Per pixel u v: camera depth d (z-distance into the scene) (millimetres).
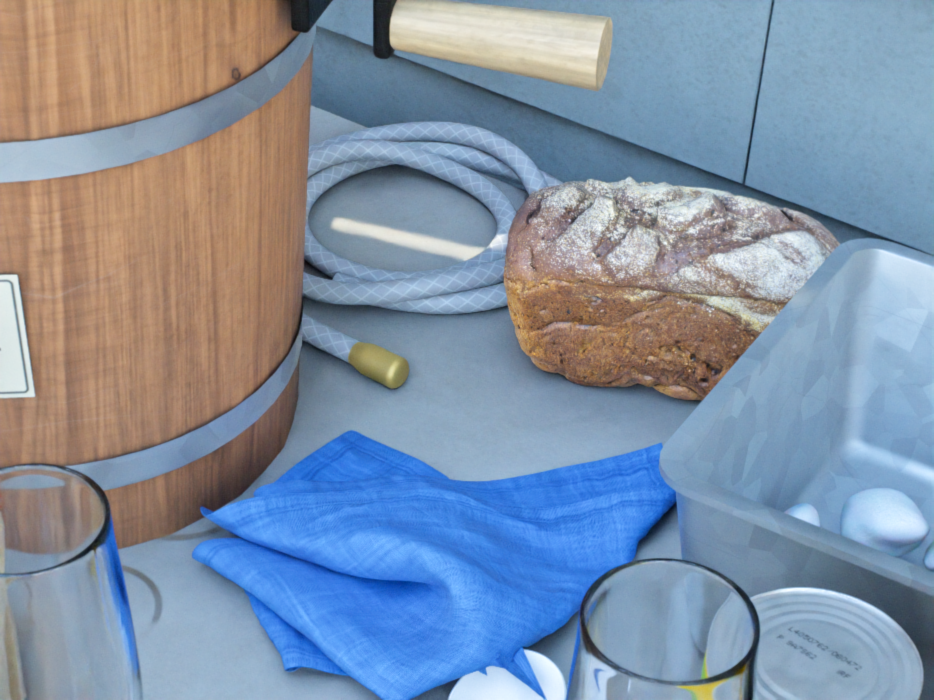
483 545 880
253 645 859
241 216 838
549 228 965
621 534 905
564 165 1217
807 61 1072
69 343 822
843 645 721
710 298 950
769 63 1087
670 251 944
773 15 1072
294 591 856
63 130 757
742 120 1113
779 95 1091
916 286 918
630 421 990
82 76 746
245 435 920
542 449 971
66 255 794
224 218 830
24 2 718
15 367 823
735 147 1123
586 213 960
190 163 798
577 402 1001
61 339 819
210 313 855
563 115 1187
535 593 854
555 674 826
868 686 705
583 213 962
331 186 1154
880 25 1037
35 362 825
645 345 975
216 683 840
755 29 1083
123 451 871
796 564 780
